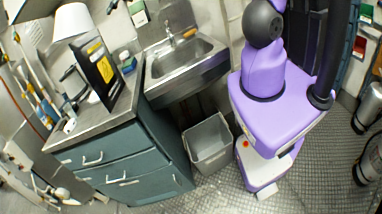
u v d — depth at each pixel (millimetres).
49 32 537
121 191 524
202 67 479
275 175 440
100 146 358
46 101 475
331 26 117
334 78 137
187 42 710
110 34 678
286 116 222
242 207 530
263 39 234
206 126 884
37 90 625
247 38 278
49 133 539
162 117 653
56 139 321
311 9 198
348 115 412
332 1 99
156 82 475
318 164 415
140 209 715
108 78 350
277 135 204
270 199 477
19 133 316
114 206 751
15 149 263
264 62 253
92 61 296
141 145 394
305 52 260
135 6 569
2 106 235
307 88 228
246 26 258
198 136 906
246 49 319
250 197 557
